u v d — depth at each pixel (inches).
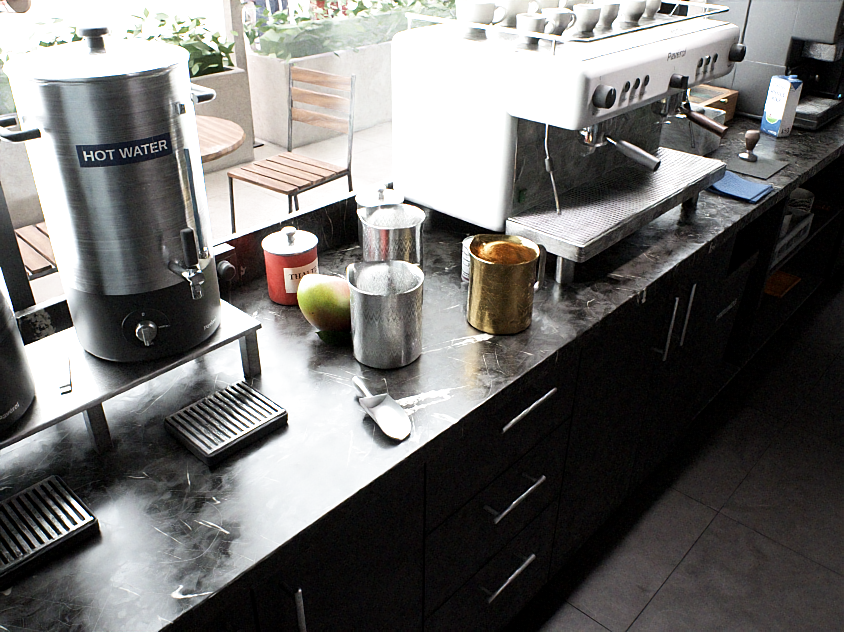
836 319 128.94
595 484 74.52
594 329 56.46
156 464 41.97
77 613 33.21
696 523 86.93
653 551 83.19
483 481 55.00
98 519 38.23
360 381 47.52
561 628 74.36
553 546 71.77
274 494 40.06
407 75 62.63
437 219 73.20
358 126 226.01
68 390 41.22
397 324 48.84
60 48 38.09
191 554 36.35
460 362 51.39
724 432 101.64
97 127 36.27
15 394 38.11
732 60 69.25
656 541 84.48
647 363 73.26
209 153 114.36
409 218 60.97
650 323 69.84
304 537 38.07
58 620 32.86
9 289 48.59
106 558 36.01
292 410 46.48
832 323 127.72
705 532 85.70
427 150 64.33
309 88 206.82
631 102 57.84
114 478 40.91
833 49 100.54
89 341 43.35
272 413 44.73
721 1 103.66
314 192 180.80
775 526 86.54
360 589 47.23
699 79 66.07
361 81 220.36
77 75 34.96
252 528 37.91
